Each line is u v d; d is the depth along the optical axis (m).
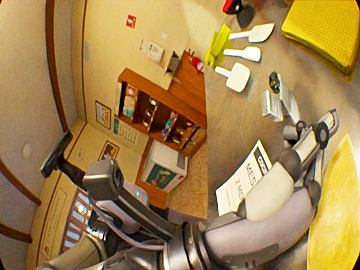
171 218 0.680
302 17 0.102
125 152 3.204
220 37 0.473
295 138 0.079
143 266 0.067
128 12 1.388
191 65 1.798
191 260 0.061
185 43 1.617
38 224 1.118
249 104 0.242
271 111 0.114
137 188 0.510
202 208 1.700
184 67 1.833
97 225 0.337
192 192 2.146
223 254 0.062
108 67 1.951
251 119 0.224
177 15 1.394
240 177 0.207
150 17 1.434
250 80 0.257
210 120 0.401
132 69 1.950
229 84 0.315
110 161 0.075
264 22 0.236
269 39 0.211
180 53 1.716
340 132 0.051
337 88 0.056
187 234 0.077
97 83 2.175
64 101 2.056
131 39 1.641
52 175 1.846
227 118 0.310
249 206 0.063
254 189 0.067
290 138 0.083
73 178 0.401
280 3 0.174
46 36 0.893
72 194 1.998
